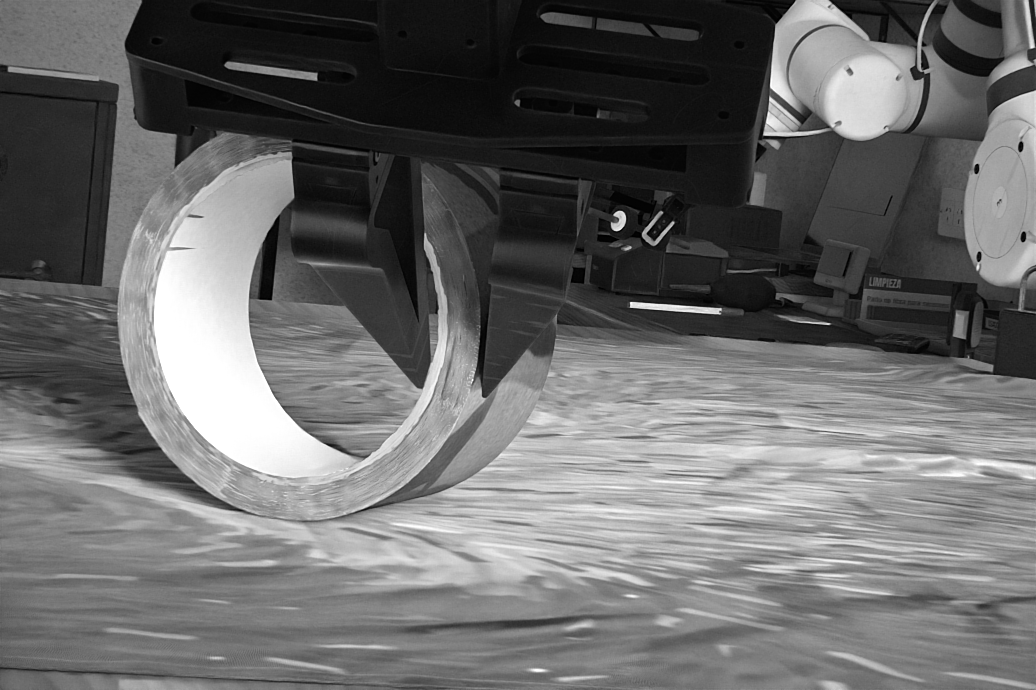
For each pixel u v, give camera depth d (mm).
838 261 3977
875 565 808
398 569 723
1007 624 734
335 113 674
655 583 739
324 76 715
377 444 961
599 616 684
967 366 1544
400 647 625
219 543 735
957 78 3301
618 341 1464
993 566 829
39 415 947
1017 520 937
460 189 772
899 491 981
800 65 3327
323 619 648
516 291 719
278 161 777
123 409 984
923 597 762
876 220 4631
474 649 631
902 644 690
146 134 7341
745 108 674
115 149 7327
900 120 3311
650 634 668
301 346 1268
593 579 735
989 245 2776
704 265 3958
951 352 3099
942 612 741
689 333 3302
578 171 687
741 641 671
